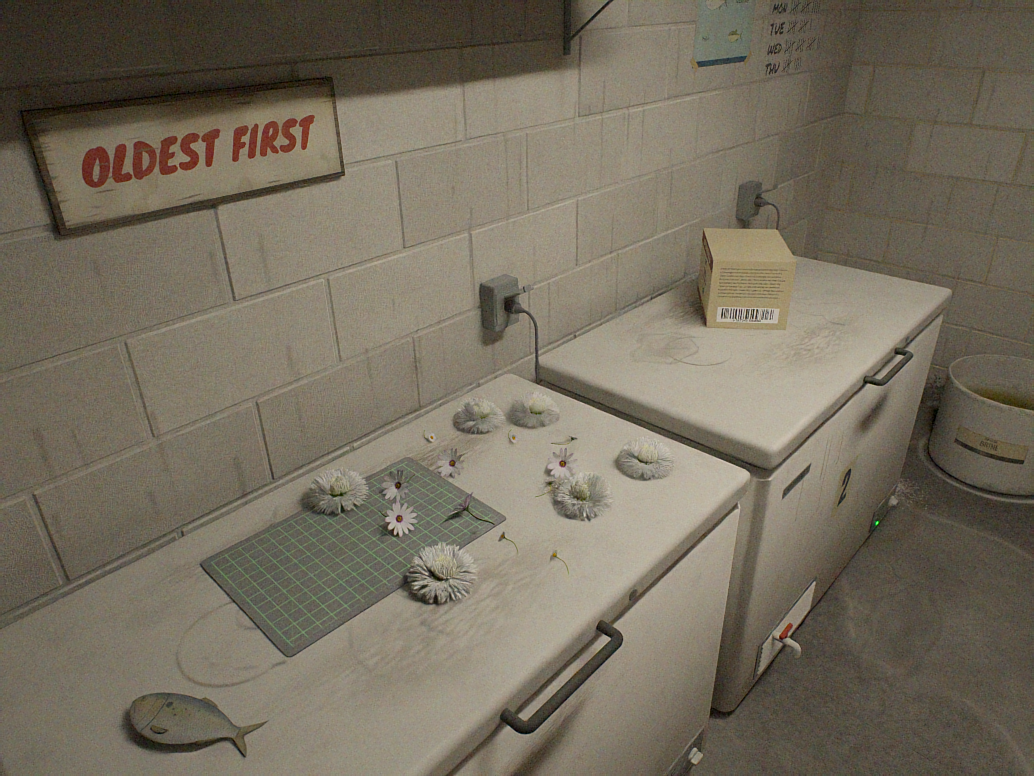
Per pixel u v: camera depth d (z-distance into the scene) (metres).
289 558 1.289
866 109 3.163
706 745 1.929
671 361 1.940
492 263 1.879
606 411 1.871
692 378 1.855
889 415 2.257
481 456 1.564
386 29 1.449
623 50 1.998
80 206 1.140
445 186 1.685
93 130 1.121
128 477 1.343
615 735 1.401
